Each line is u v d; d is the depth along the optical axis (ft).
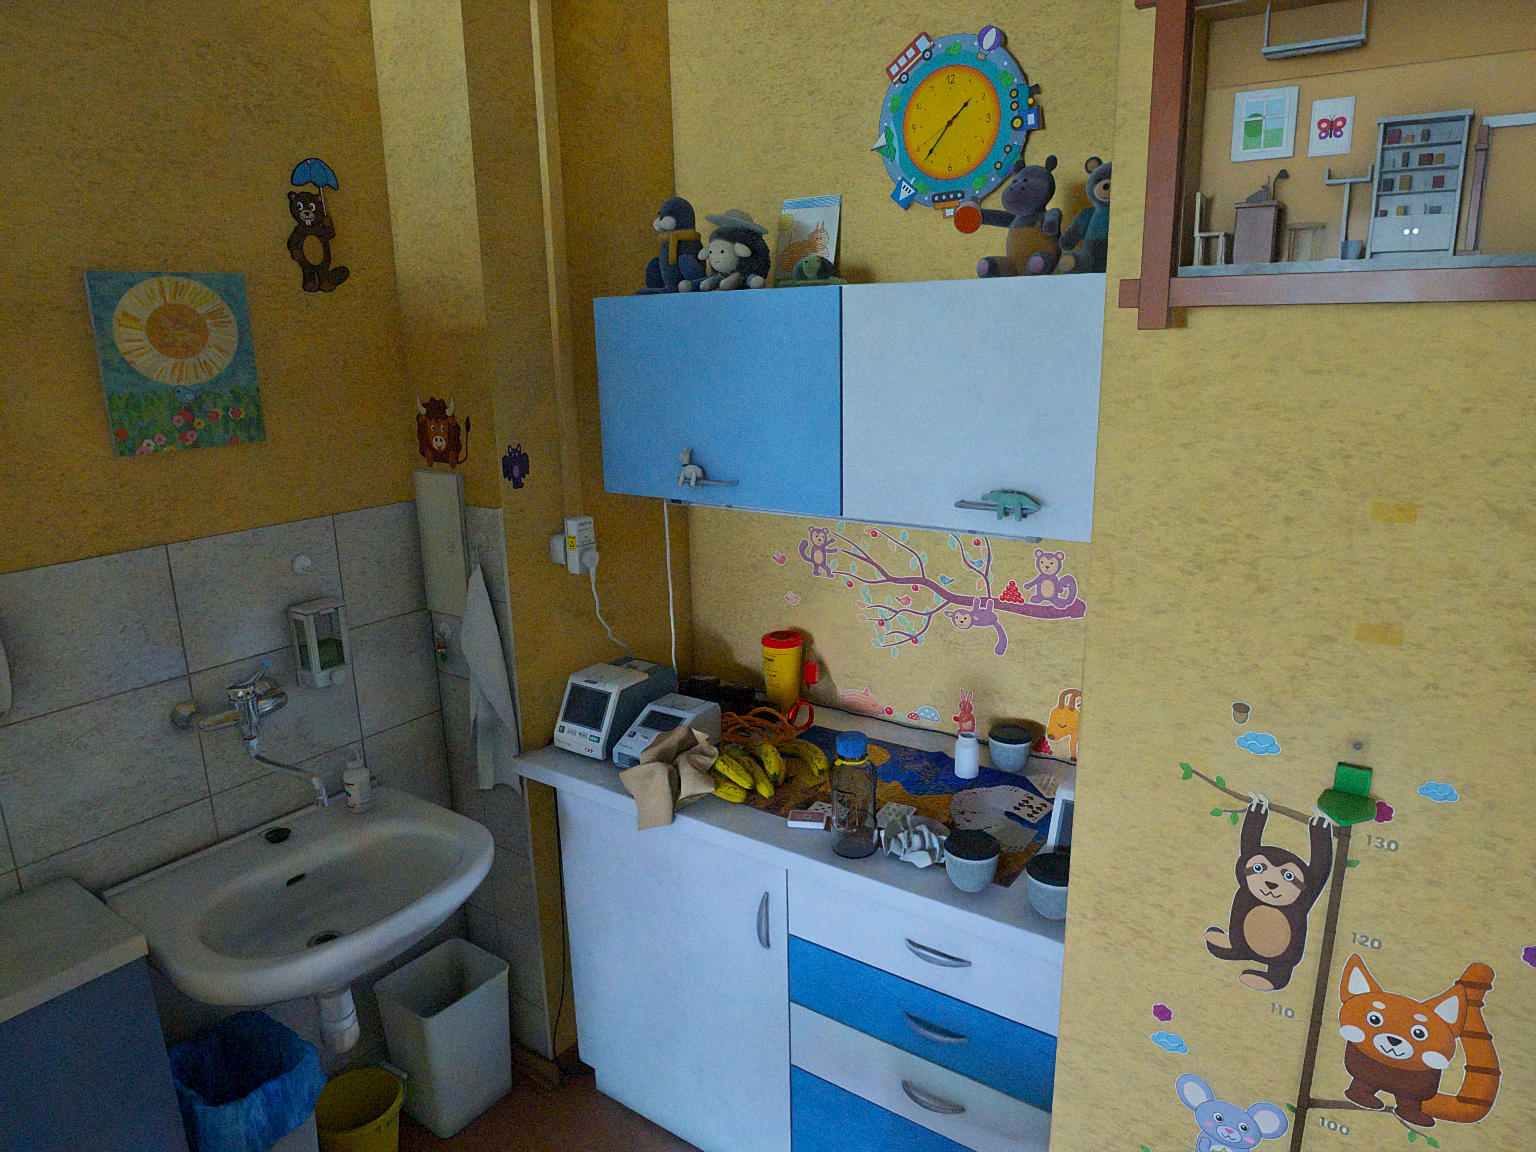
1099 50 5.724
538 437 6.918
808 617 7.853
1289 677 2.915
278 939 6.154
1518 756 2.614
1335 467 2.727
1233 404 2.845
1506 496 2.510
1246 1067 3.247
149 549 5.759
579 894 7.076
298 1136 5.976
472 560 7.008
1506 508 2.515
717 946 6.346
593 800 6.651
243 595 6.255
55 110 5.099
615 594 7.760
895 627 7.403
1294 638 2.884
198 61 5.636
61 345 5.275
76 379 5.356
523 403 6.770
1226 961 3.211
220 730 6.242
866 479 5.781
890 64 6.388
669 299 6.340
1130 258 2.923
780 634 7.865
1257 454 2.837
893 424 5.601
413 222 6.642
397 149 6.580
